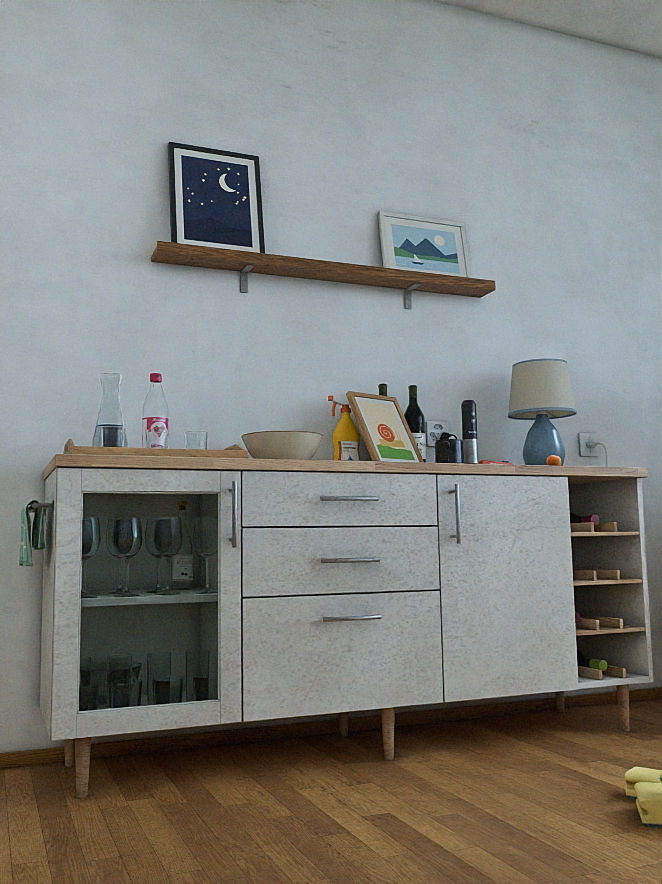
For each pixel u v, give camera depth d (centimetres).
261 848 166.2
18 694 234.8
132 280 260.6
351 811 188.2
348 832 174.5
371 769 222.8
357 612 227.1
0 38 254.4
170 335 263.1
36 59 257.7
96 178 260.2
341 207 291.0
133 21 270.8
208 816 186.4
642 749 239.6
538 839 168.8
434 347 298.3
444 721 281.0
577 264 326.7
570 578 254.1
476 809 188.2
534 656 246.2
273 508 221.7
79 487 204.0
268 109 285.0
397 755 237.0
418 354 295.5
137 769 226.8
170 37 274.9
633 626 268.1
